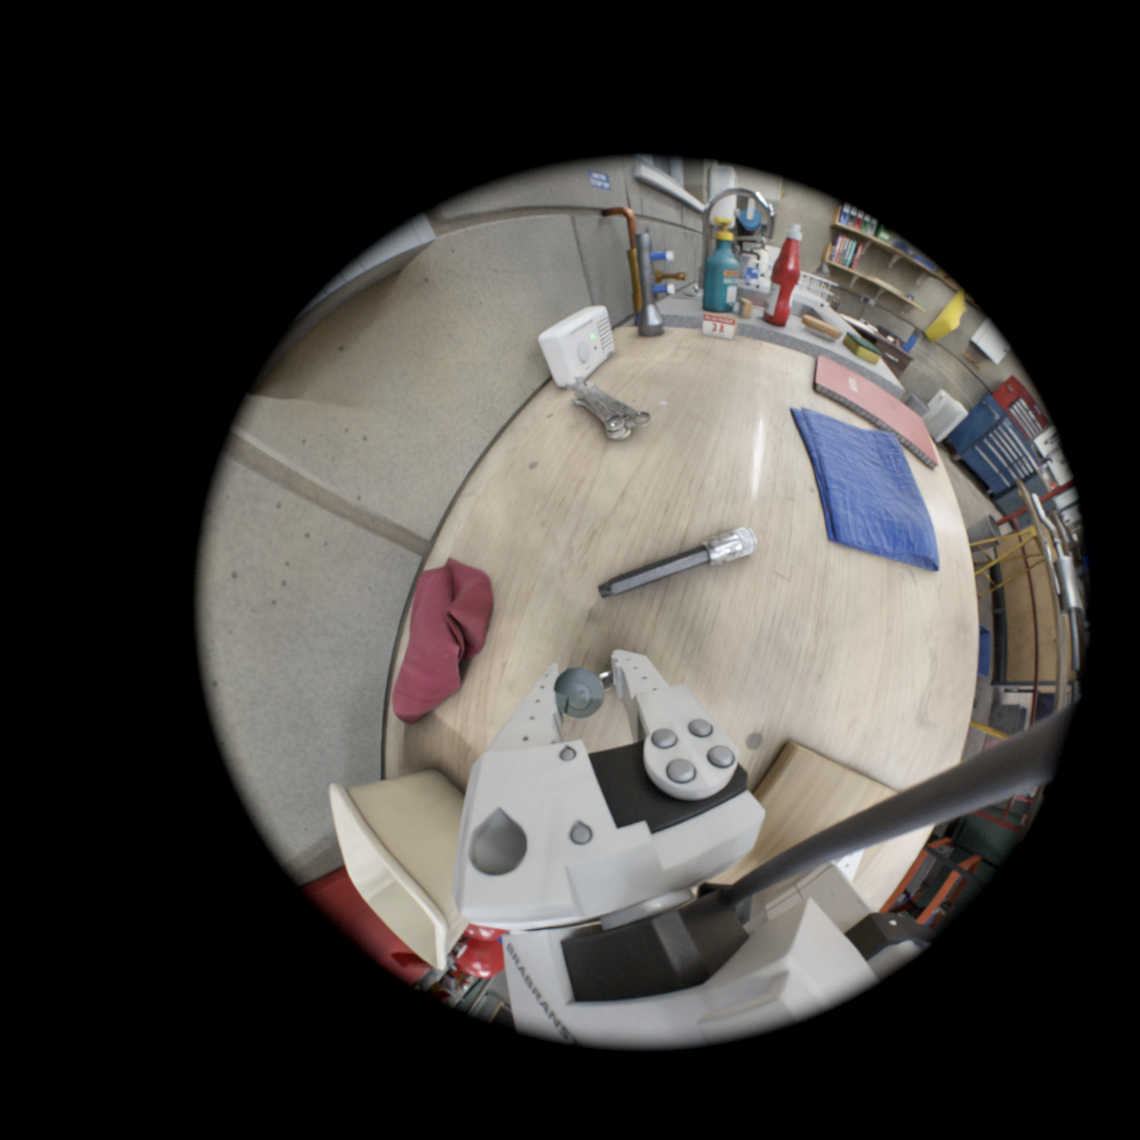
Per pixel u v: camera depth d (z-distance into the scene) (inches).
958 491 38.80
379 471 3.84
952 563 4.55
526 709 2.79
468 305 2.88
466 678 5.55
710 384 7.22
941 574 4.58
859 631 4.74
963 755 21.77
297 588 2.22
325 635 3.23
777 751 4.41
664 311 10.62
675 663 5.14
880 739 3.97
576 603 5.67
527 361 6.74
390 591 5.53
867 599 4.88
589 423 7.15
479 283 2.45
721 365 7.62
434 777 4.47
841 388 6.35
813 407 6.60
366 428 2.81
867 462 5.58
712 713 4.81
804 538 5.44
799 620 5.02
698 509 5.89
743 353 7.92
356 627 4.35
